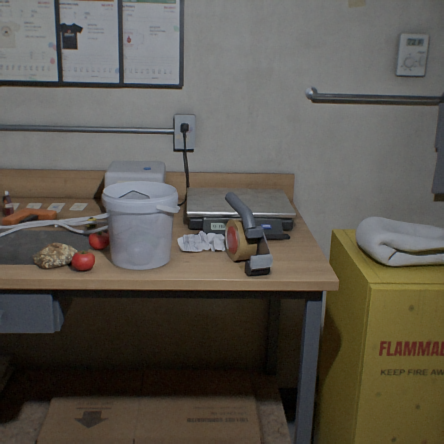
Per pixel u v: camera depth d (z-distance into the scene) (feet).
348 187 7.293
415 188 7.338
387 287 4.965
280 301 7.492
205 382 7.345
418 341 5.116
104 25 6.432
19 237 5.727
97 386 7.192
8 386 7.368
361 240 5.593
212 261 5.284
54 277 4.847
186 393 7.110
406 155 7.208
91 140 6.973
